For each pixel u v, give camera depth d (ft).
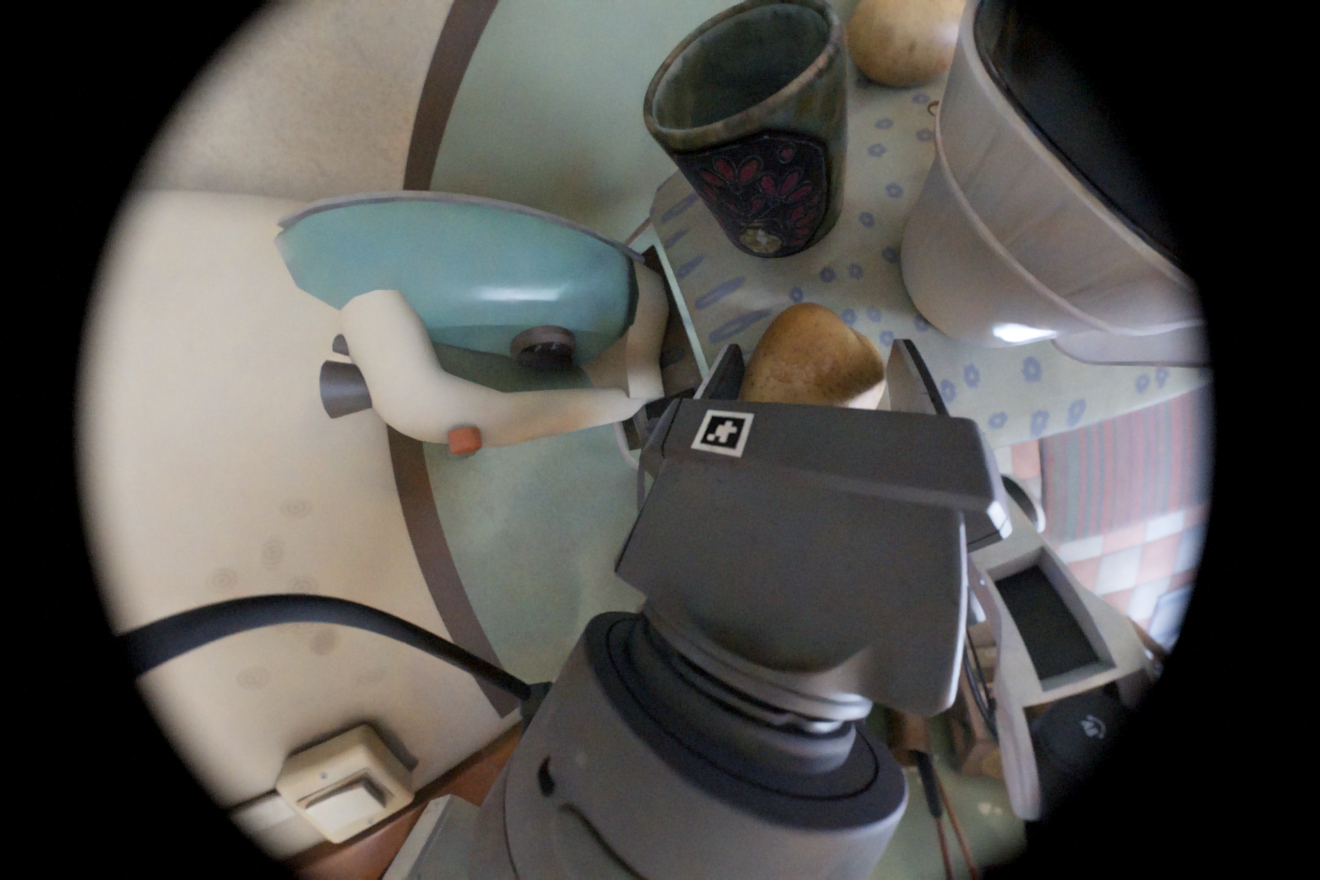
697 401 0.262
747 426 0.207
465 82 0.218
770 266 0.451
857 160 0.267
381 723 0.195
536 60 0.228
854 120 0.232
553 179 0.578
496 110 0.312
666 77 0.180
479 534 0.539
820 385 0.291
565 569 0.697
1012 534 0.420
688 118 0.249
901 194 0.241
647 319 0.610
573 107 0.369
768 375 0.346
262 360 0.205
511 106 0.317
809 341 0.284
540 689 0.180
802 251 0.382
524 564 0.605
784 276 0.437
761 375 0.358
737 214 0.316
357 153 0.227
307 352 0.288
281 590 0.169
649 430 0.338
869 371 0.269
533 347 0.445
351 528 0.317
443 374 0.298
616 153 0.543
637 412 0.685
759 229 0.336
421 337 0.273
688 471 0.219
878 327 0.341
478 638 0.440
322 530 0.269
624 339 0.590
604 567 0.810
